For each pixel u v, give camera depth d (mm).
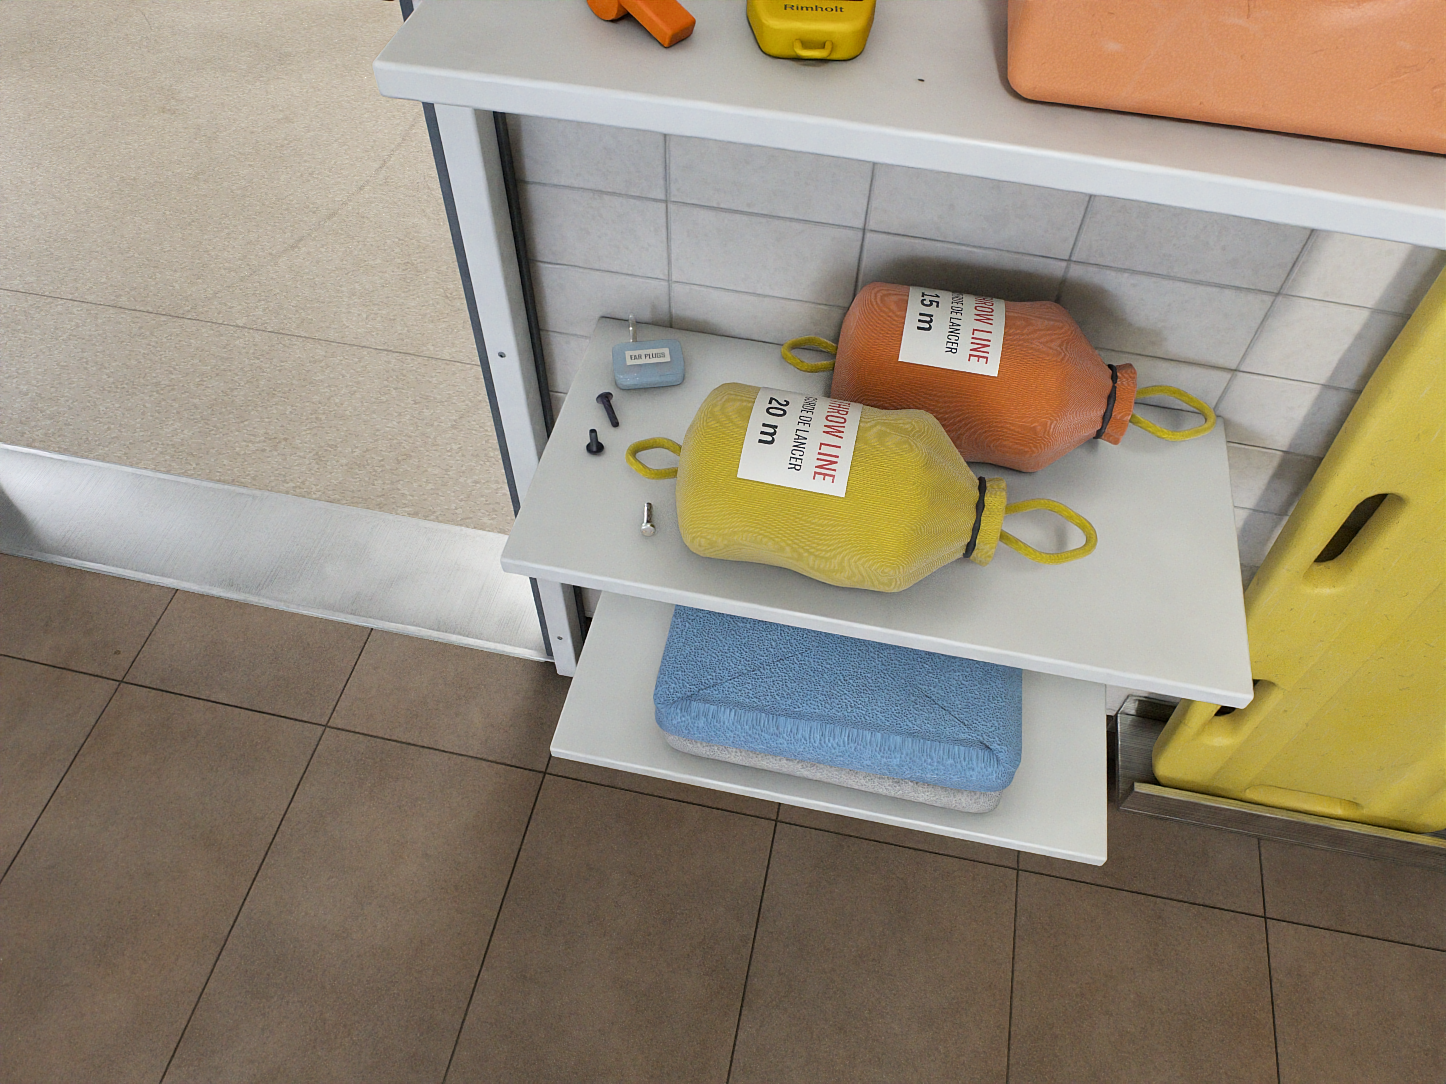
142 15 2436
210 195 2018
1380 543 821
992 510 688
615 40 470
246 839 1259
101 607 1451
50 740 1329
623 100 446
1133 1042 1145
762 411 686
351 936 1195
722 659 961
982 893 1242
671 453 825
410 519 1553
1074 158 426
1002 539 705
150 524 1533
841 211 785
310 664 1406
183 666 1399
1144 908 1235
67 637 1420
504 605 1463
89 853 1242
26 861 1234
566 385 1001
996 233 772
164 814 1275
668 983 1173
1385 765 1055
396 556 1509
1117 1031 1152
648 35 474
